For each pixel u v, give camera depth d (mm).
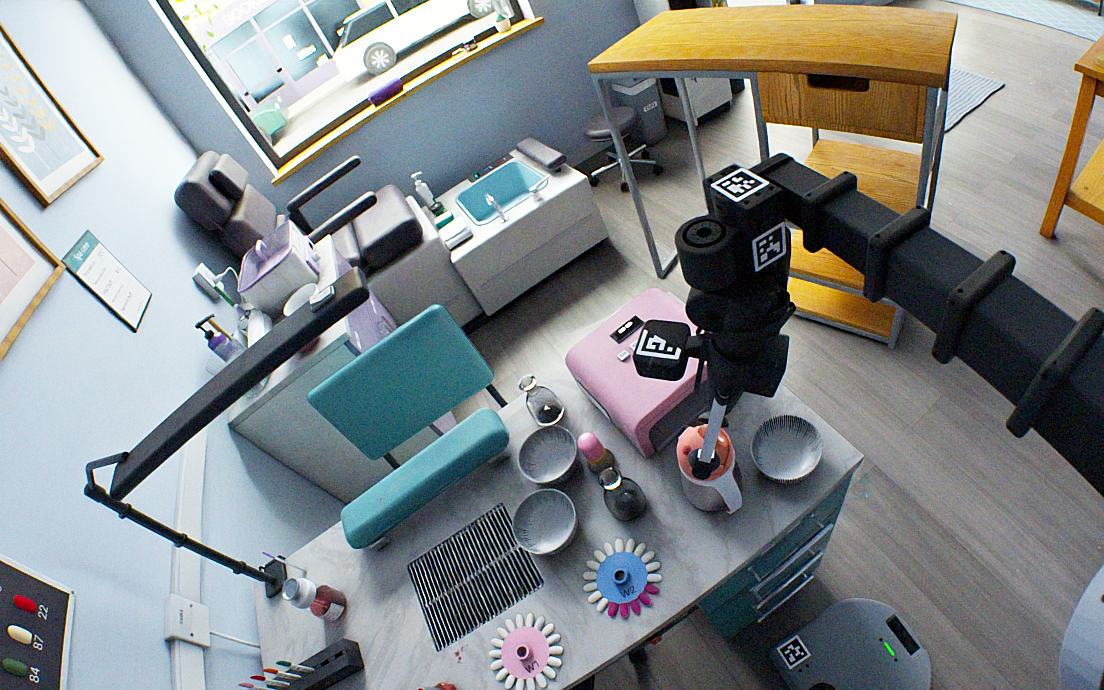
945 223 1749
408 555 794
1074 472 1010
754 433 682
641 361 437
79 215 901
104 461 473
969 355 221
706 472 544
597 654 597
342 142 2289
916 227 248
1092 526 901
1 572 359
